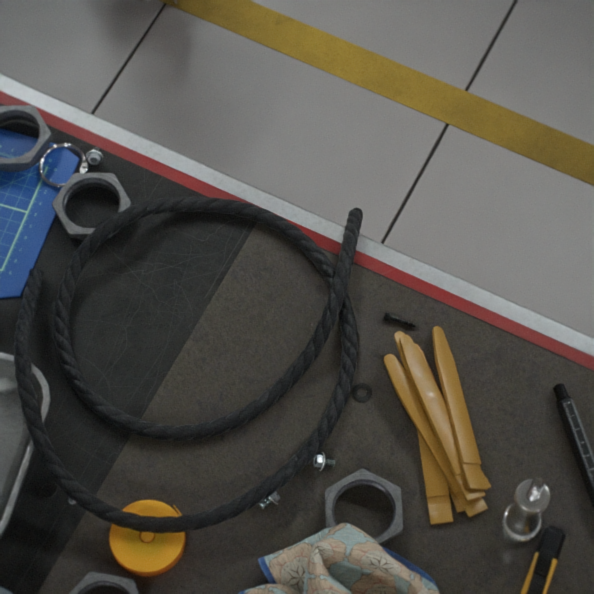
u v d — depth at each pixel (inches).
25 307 44.22
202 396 44.21
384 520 42.69
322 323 44.26
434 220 85.78
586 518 42.68
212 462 43.40
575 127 88.15
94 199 46.85
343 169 87.12
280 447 43.57
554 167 87.07
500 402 44.08
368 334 44.96
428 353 44.71
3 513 41.84
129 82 89.53
